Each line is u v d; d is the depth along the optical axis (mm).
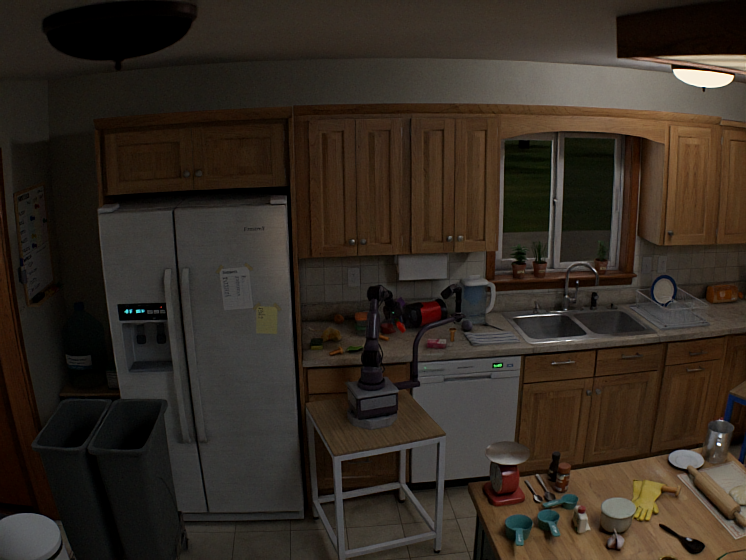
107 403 2958
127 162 3069
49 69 2639
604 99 3880
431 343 3551
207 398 3218
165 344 3248
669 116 3616
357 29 2006
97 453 2530
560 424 3724
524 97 3826
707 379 3794
